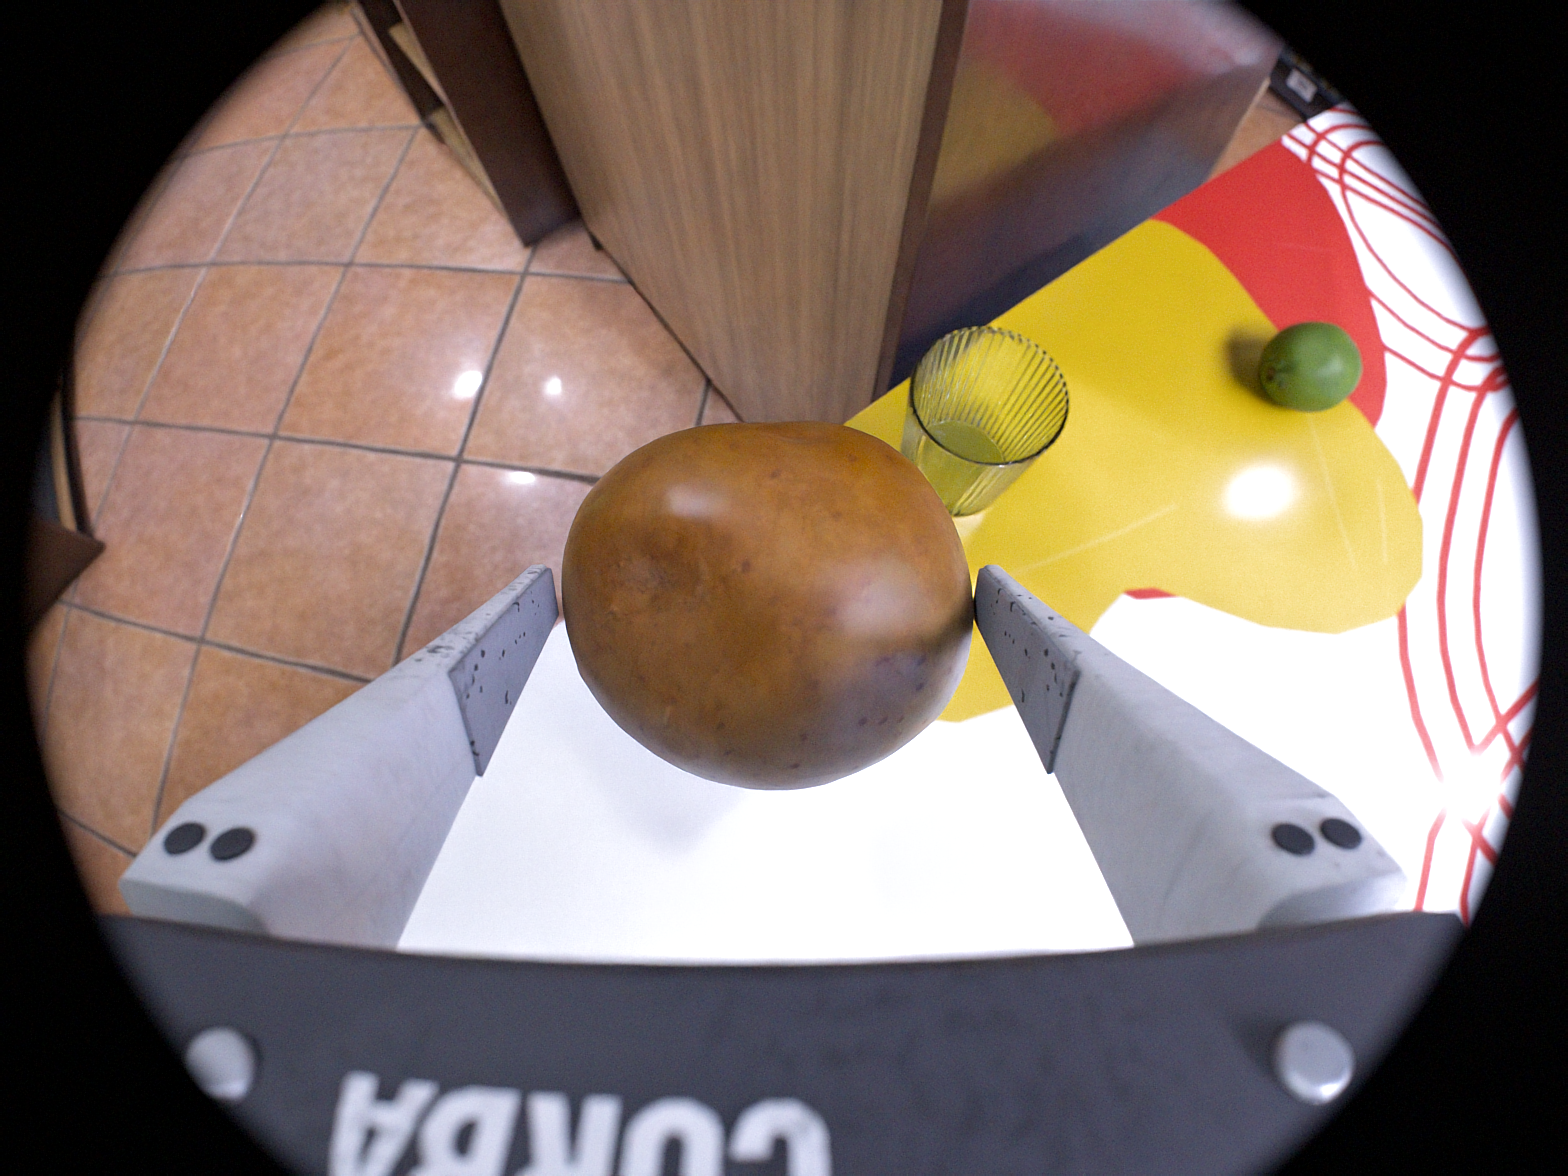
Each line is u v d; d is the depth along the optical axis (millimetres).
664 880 379
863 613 116
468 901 379
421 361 1303
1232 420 437
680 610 123
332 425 1276
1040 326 458
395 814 79
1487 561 406
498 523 1210
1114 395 443
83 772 1119
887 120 372
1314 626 400
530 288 1335
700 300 939
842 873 377
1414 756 377
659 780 392
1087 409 441
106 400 1333
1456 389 440
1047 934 364
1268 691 392
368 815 73
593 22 619
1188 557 414
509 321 1319
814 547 115
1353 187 490
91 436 1311
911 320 515
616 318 1307
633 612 127
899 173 396
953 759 390
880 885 374
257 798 64
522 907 377
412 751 84
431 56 914
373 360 1309
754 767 127
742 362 952
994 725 394
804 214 531
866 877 376
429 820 88
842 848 380
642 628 126
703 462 121
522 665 122
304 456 1262
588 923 374
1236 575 410
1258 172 492
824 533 116
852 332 594
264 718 1136
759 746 123
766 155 519
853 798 386
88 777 1116
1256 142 1393
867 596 116
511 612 117
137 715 1145
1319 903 56
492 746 108
